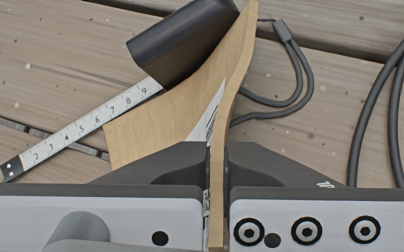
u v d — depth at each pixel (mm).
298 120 246
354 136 231
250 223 85
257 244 86
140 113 265
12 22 315
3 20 317
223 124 172
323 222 85
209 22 228
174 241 87
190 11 228
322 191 92
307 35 256
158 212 85
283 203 87
